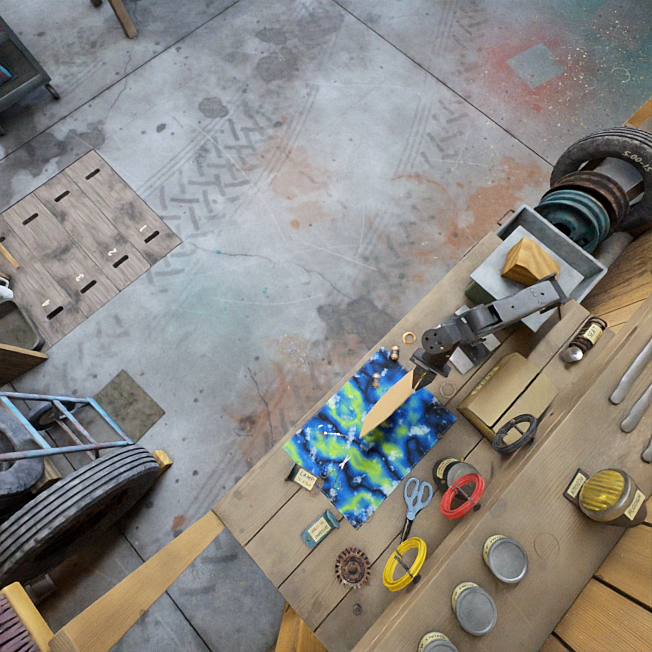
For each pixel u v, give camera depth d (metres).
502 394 1.130
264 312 2.214
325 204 2.411
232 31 2.799
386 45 2.771
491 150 2.528
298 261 2.303
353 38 2.787
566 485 0.758
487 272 1.176
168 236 2.345
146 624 1.794
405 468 1.180
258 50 2.751
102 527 1.785
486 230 2.367
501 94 2.655
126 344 2.158
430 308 1.324
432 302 1.330
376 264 2.300
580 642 0.638
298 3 2.879
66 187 2.435
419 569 0.742
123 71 2.692
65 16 2.830
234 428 2.037
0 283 2.244
